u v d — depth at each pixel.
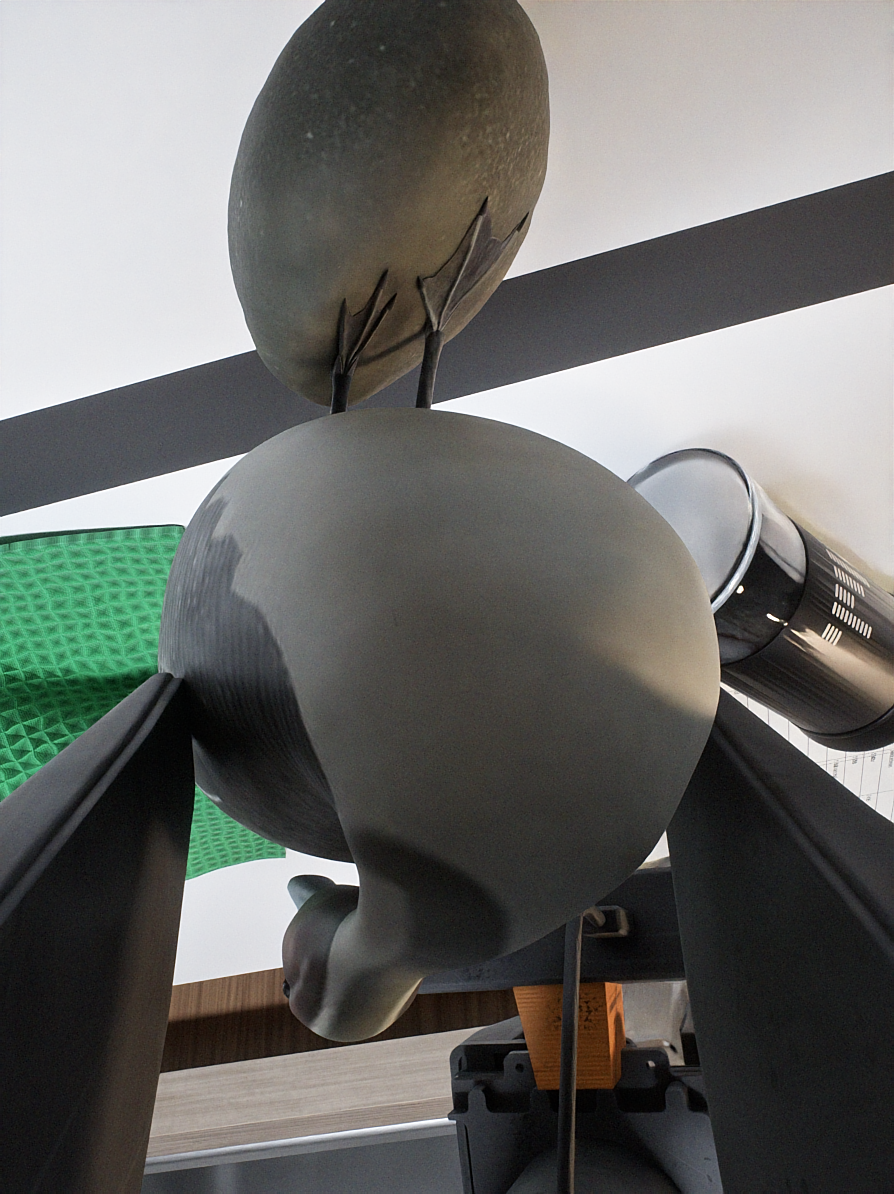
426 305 0.127
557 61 0.226
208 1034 0.726
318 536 0.068
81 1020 0.065
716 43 0.225
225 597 0.077
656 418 0.309
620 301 0.275
